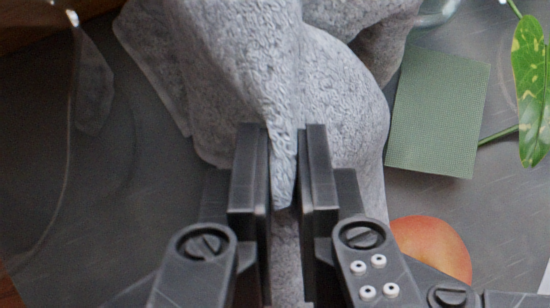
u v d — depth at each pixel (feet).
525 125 0.805
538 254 1.396
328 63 0.440
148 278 0.246
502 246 1.346
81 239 0.914
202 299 0.227
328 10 0.459
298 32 0.380
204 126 0.614
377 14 0.482
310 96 0.424
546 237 1.400
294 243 0.452
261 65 0.360
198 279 0.237
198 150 0.683
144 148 0.956
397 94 1.108
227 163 0.652
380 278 0.277
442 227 1.089
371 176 0.712
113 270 0.951
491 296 0.324
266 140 0.358
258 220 0.293
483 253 1.325
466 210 1.290
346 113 0.475
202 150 0.667
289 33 0.368
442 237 1.061
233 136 0.605
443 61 1.141
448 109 1.154
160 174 0.977
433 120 1.143
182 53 0.518
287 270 0.472
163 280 0.229
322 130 0.385
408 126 1.123
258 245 0.303
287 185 0.376
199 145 0.665
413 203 1.228
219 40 0.388
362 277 0.274
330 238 0.319
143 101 0.943
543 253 1.402
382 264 0.284
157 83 0.942
